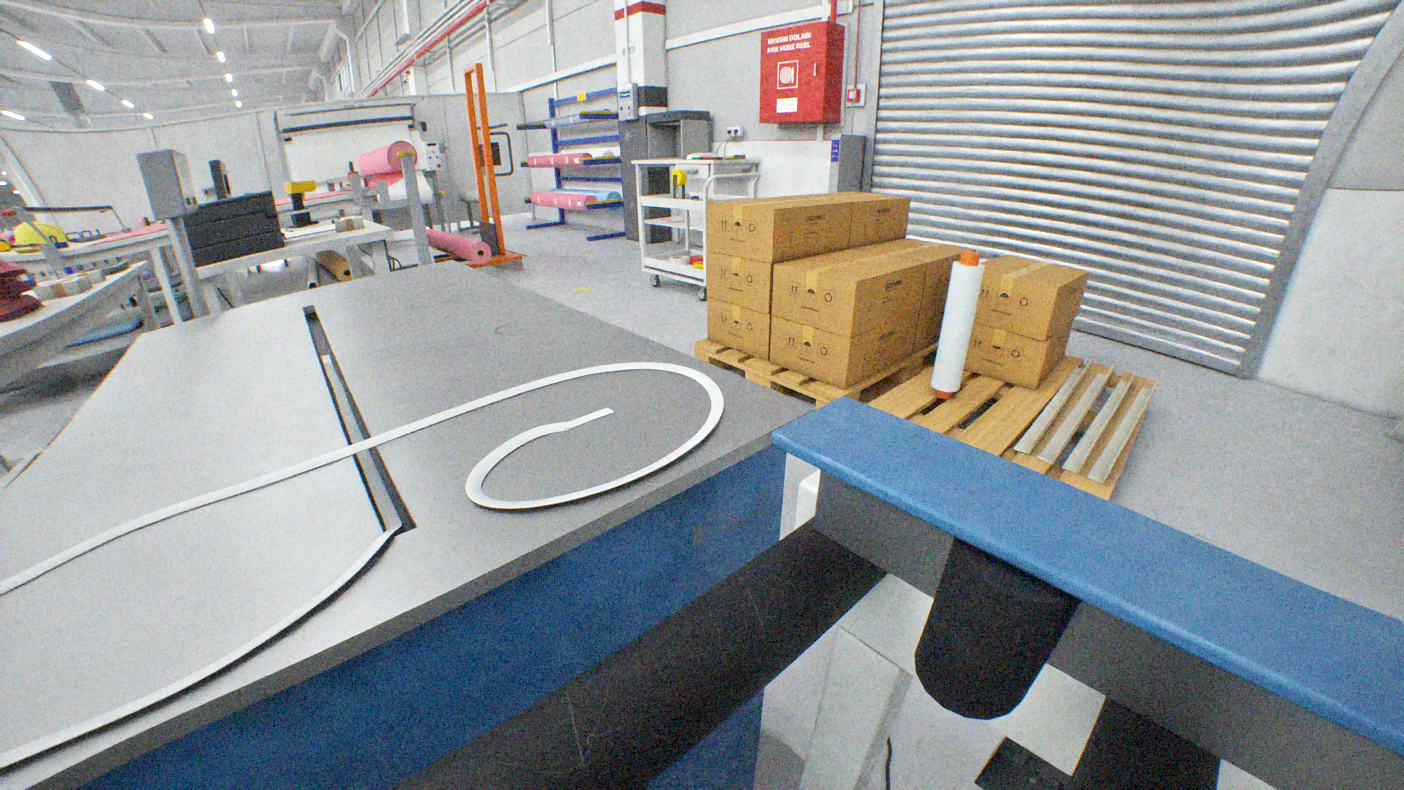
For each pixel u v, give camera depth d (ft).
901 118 11.102
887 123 11.394
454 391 1.417
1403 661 0.271
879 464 0.546
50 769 0.435
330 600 0.724
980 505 0.478
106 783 0.483
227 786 0.595
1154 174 7.801
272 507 0.927
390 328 1.969
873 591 0.967
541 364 1.585
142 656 0.573
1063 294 5.796
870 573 0.822
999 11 8.699
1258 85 6.123
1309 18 5.488
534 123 20.798
